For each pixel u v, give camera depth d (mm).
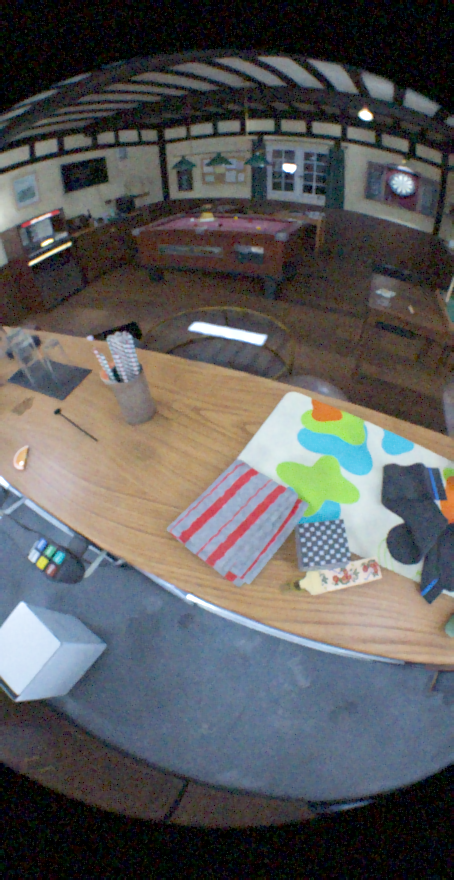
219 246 2874
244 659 1145
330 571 435
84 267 3666
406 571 422
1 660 705
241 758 776
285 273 2887
